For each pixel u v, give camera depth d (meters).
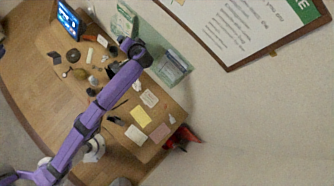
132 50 0.479
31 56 1.509
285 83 0.331
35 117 1.410
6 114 1.293
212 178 0.826
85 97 0.885
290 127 0.413
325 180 0.295
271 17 0.243
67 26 0.822
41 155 1.345
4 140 1.222
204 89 0.658
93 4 0.797
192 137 1.233
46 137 1.406
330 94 0.237
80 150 1.056
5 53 1.397
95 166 1.493
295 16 0.203
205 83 0.618
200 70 0.577
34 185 1.230
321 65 0.223
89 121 0.405
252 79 0.414
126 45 0.506
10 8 1.405
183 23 0.433
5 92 1.330
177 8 0.406
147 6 0.503
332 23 0.157
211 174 0.864
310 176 0.363
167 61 0.641
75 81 0.886
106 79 0.940
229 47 0.383
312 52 0.226
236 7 0.284
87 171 1.457
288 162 0.500
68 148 0.427
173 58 0.597
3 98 1.311
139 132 0.927
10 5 1.370
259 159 0.659
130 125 0.924
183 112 1.025
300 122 0.365
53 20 1.255
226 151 0.936
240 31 0.322
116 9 0.664
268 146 0.594
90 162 1.488
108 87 0.425
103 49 0.970
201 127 1.061
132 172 1.581
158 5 0.439
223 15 0.323
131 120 0.931
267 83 0.380
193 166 1.095
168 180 1.190
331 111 0.254
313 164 0.386
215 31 0.377
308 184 0.347
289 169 0.471
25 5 1.570
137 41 0.526
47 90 1.506
